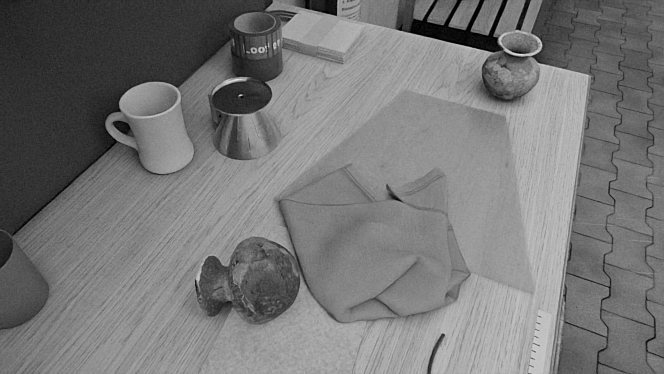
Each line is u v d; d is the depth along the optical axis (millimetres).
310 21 1065
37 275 603
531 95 931
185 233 696
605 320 1589
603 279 1696
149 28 815
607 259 1753
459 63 1004
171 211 724
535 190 762
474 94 932
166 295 628
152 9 808
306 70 980
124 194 746
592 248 1786
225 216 719
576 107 907
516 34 875
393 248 643
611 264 1739
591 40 2790
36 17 621
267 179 771
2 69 601
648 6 3081
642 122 2288
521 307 622
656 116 2320
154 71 861
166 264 660
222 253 674
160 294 629
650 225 1863
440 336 590
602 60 2648
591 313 1605
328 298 600
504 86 867
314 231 685
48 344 581
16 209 684
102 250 675
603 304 1629
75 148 749
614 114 2327
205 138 836
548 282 648
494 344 587
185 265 659
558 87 950
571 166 799
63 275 646
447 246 666
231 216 719
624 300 1640
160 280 643
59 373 557
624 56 2678
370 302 612
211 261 590
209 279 571
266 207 732
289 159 803
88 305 617
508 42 874
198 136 840
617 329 1567
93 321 602
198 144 826
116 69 776
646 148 2164
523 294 635
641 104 2383
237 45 904
